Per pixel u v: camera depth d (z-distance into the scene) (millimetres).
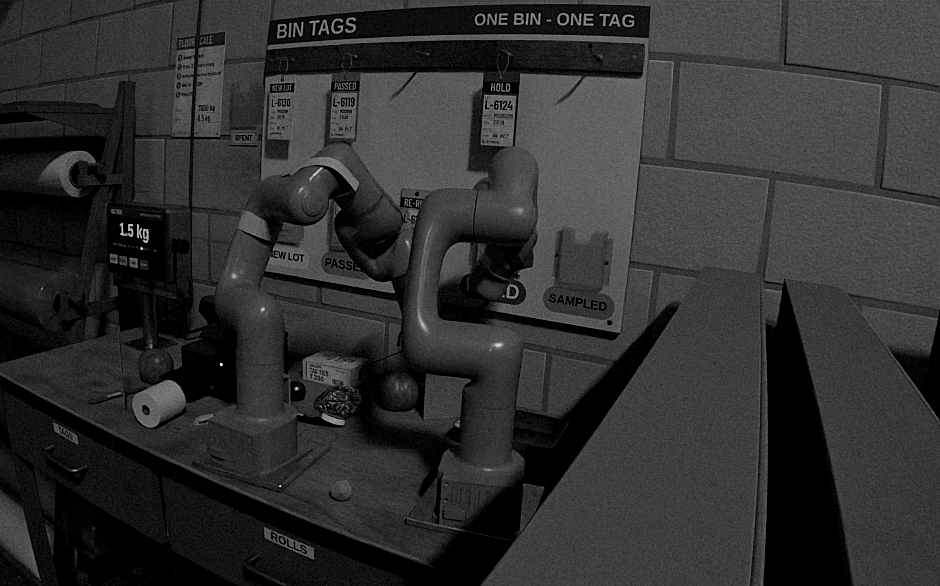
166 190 1822
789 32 1075
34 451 1294
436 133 1402
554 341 1391
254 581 1012
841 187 1091
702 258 1229
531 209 936
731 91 1147
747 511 302
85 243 1703
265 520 967
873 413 443
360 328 1600
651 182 1246
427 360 906
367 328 1591
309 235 1595
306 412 1301
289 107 1508
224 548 1029
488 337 900
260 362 1007
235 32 1615
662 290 1274
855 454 369
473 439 924
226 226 1736
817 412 450
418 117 1414
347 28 1449
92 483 1191
